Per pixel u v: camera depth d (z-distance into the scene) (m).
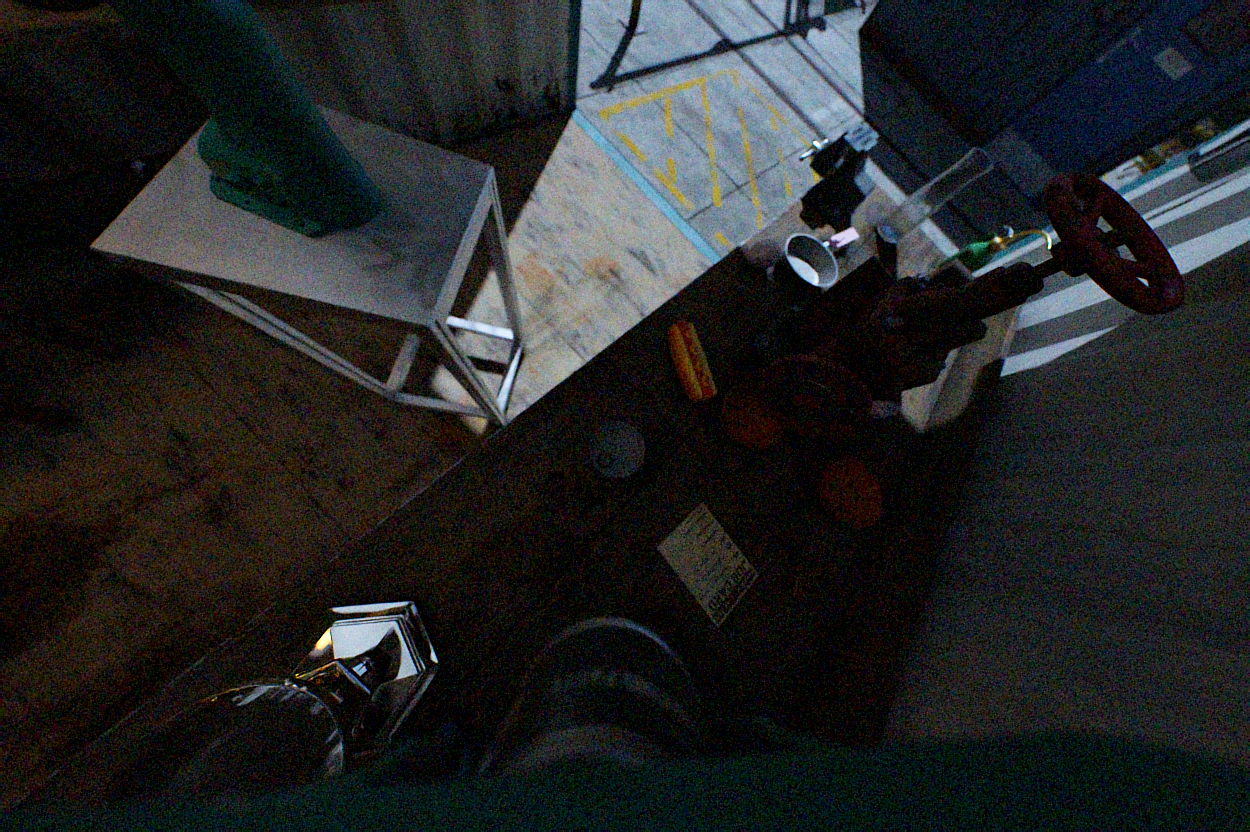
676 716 0.075
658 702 0.076
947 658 0.379
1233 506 0.309
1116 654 0.286
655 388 0.497
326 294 0.453
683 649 0.338
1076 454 0.435
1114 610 0.314
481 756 0.315
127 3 0.261
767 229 0.698
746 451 0.511
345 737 0.197
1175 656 0.265
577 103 1.952
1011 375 0.628
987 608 0.377
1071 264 0.235
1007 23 3.068
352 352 1.186
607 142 1.926
